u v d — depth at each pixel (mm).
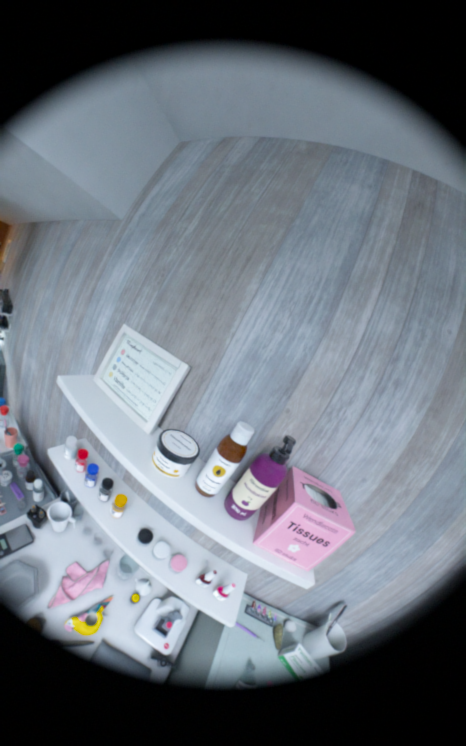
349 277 312
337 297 322
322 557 194
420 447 251
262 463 270
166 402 396
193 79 229
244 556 217
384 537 255
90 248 597
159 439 313
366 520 276
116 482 474
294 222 348
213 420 399
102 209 487
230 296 394
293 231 349
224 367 394
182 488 296
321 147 315
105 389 443
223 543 229
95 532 486
